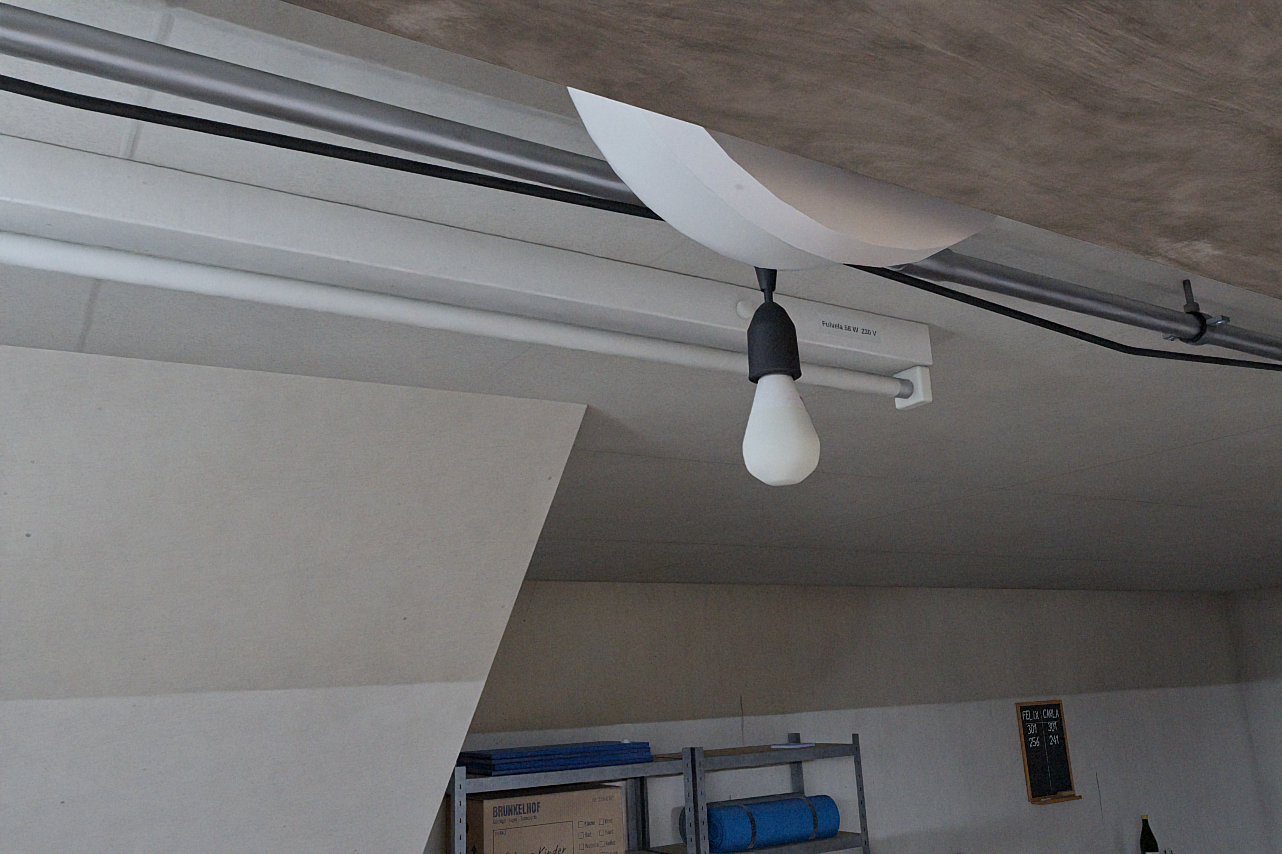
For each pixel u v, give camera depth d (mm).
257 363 1344
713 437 1858
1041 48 307
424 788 1924
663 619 4265
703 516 2699
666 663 4222
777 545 3324
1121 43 306
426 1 273
